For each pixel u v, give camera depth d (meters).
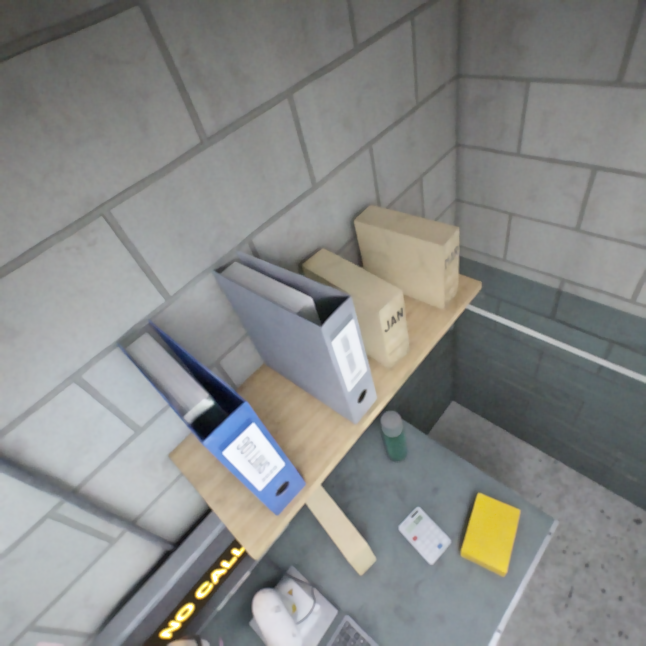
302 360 0.778
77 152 0.549
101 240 0.616
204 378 0.724
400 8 0.870
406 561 1.305
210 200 0.723
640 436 1.570
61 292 0.604
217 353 0.883
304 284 0.711
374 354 0.918
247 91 0.692
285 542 1.423
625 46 0.849
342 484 1.512
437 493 1.418
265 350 0.907
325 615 1.250
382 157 1.028
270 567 1.382
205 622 1.115
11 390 0.608
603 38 0.864
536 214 1.244
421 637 1.173
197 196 0.702
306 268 0.898
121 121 0.572
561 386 1.688
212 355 0.875
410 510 1.401
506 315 1.630
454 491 1.410
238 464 0.599
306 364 0.779
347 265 0.872
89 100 0.535
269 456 0.649
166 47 0.576
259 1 0.646
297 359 0.795
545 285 1.399
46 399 0.652
